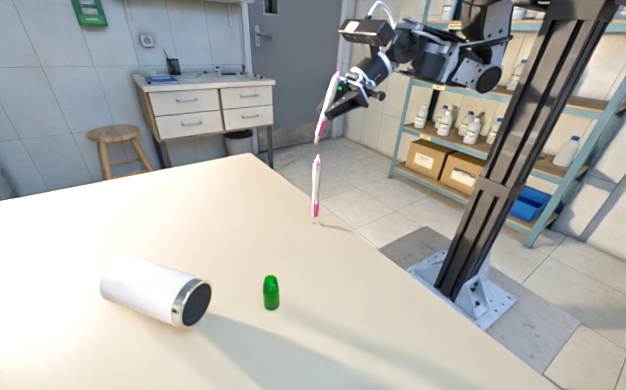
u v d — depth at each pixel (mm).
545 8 410
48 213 520
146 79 1577
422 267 747
